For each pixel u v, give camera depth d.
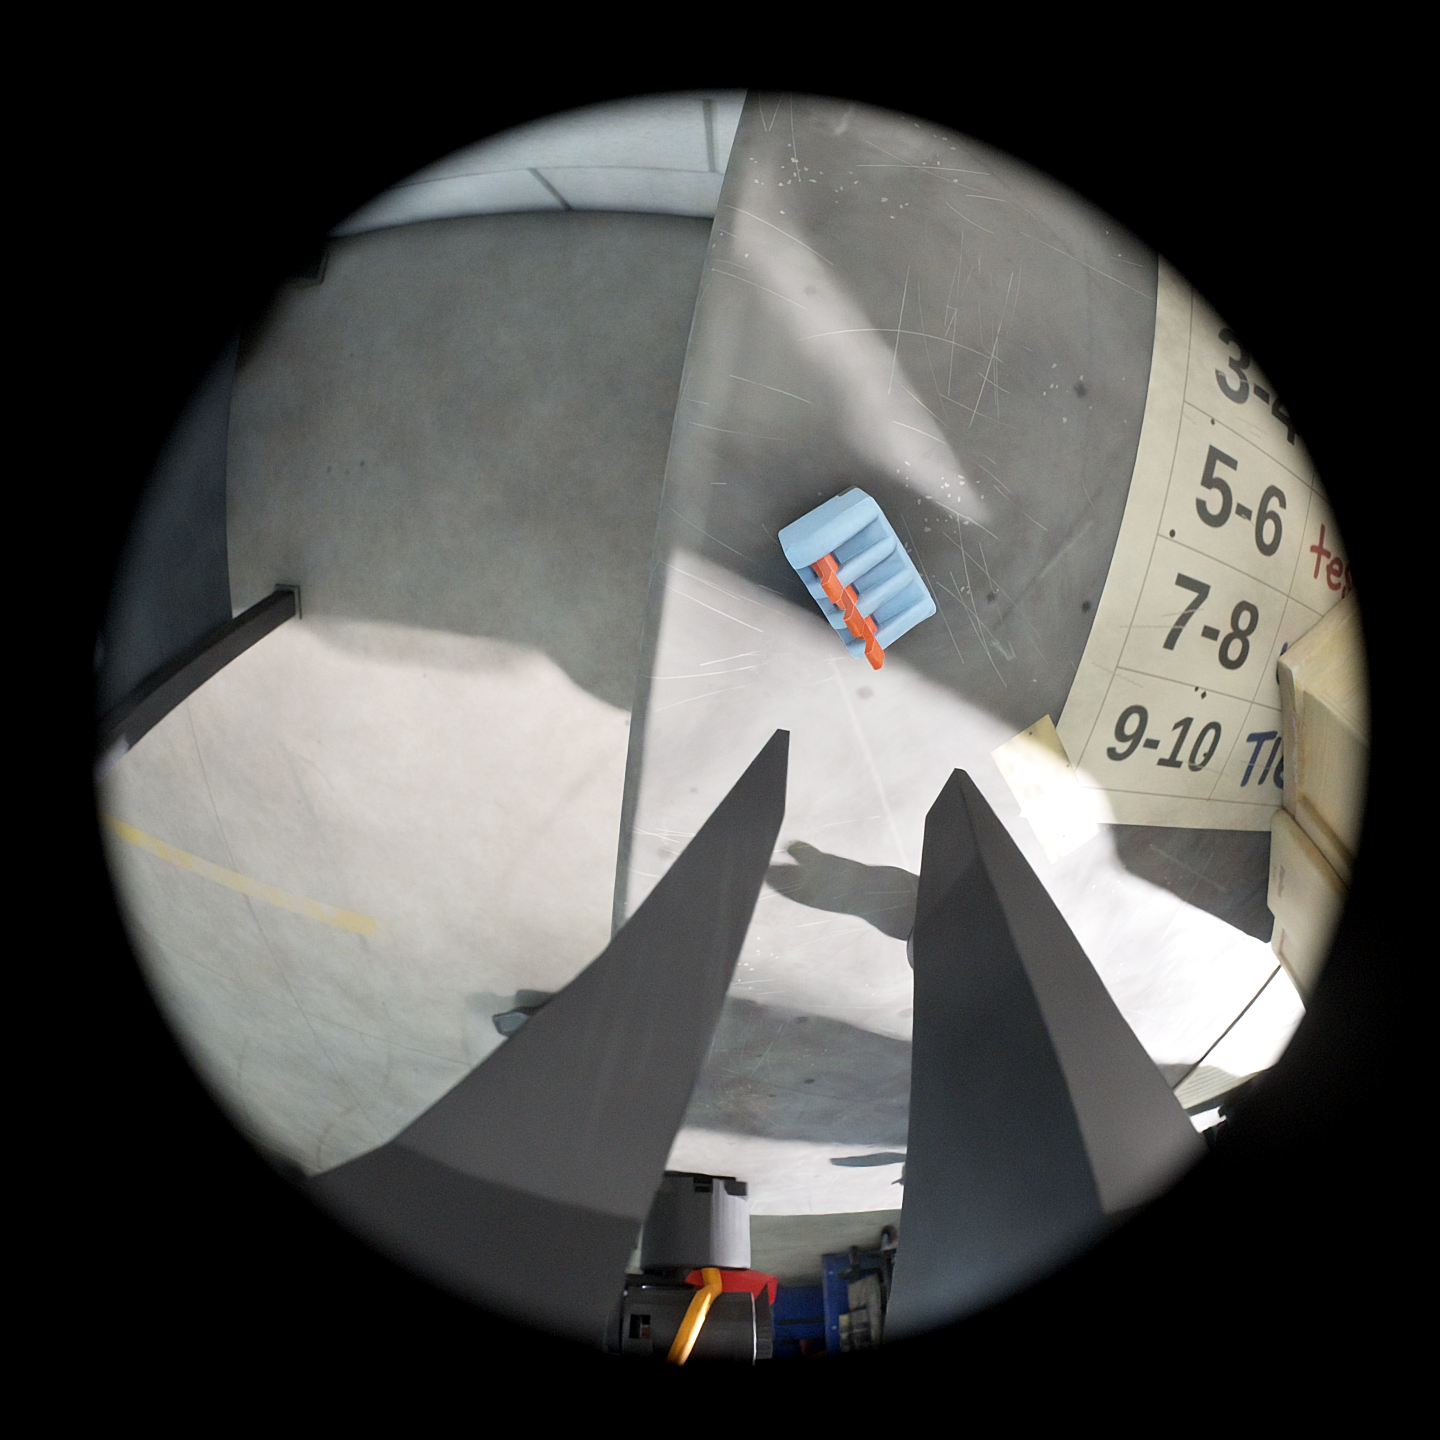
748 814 0.061
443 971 1.346
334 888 1.222
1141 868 0.173
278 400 0.713
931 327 0.102
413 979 1.373
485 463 0.804
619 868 0.170
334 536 0.841
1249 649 0.133
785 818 0.159
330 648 0.937
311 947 1.343
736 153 0.084
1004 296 0.097
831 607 0.115
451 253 0.634
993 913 0.058
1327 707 0.117
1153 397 0.104
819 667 0.139
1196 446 0.108
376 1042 1.566
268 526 0.820
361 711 0.998
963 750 0.150
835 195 0.088
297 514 0.816
